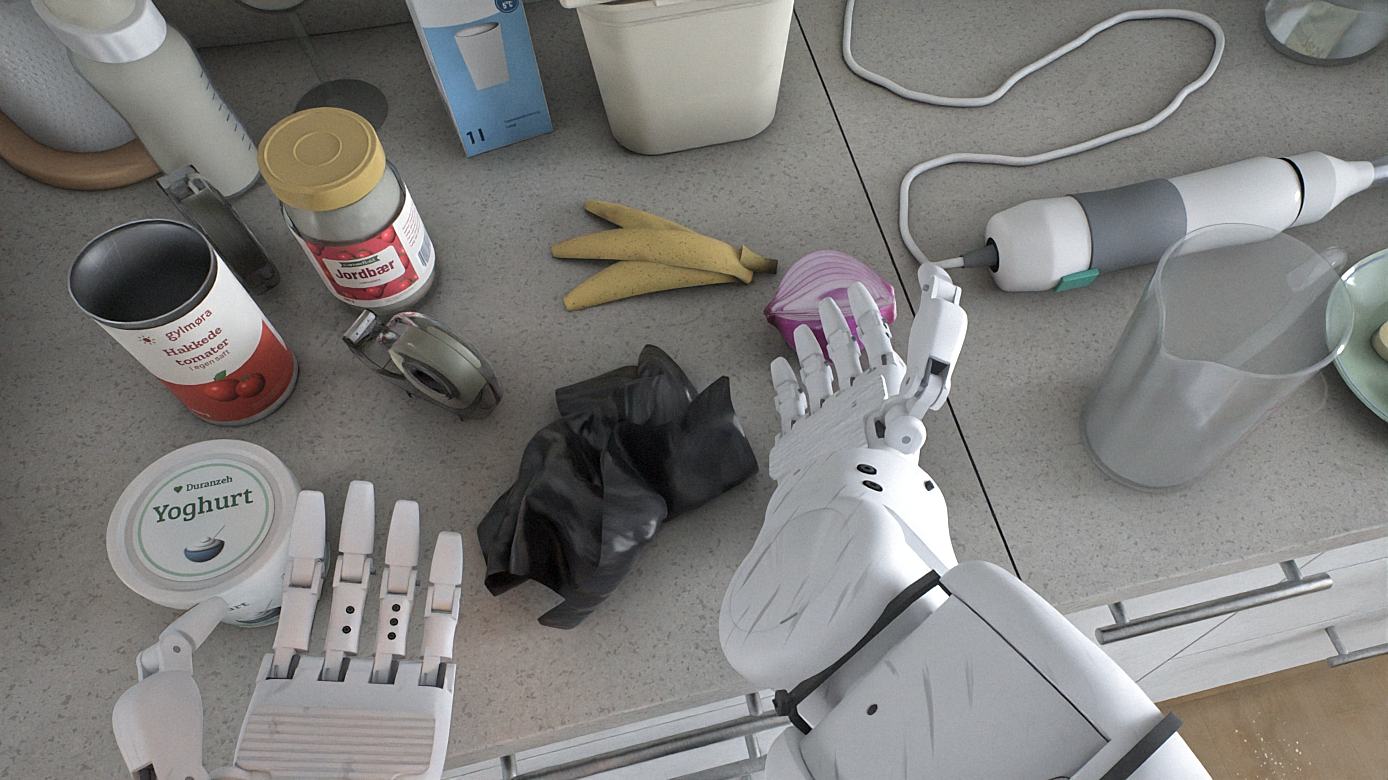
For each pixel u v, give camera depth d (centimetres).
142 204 67.8
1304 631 105.7
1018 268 61.2
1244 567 58.7
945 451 59.8
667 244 63.5
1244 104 72.7
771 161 70.0
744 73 64.5
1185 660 103.5
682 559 56.6
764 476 59.0
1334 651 126.9
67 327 63.4
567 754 70.9
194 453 51.5
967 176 69.5
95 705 52.8
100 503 58.0
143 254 55.0
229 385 56.8
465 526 57.4
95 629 54.6
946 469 59.3
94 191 68.2
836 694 31.0
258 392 58.7
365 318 58.2
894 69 74.1
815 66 74.8
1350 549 74.8
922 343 40.4
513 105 67.7
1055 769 24.7
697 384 61.8
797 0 77.4
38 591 55.6
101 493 58.3
